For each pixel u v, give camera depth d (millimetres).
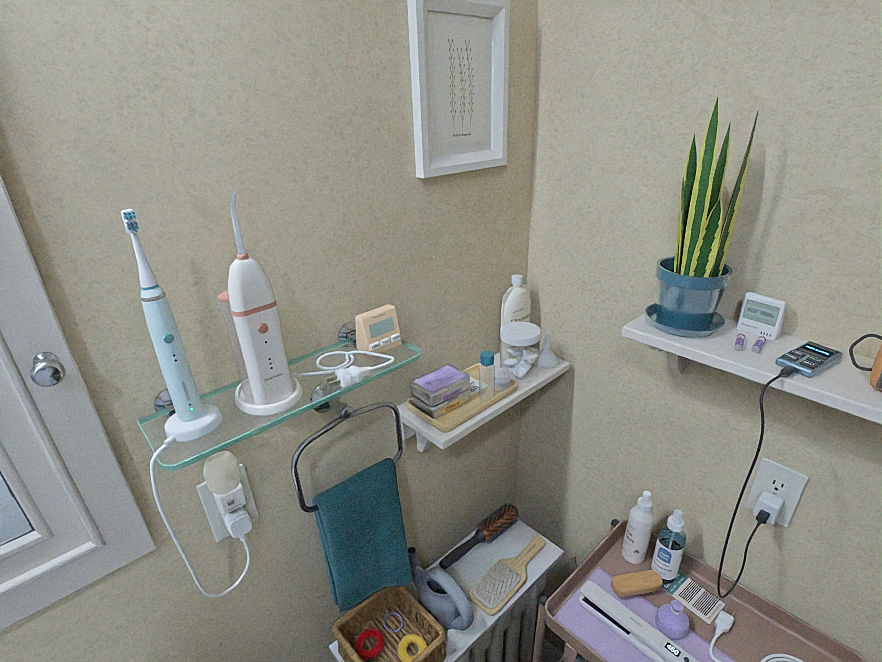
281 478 753
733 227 644
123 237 506
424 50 668
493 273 955
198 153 531
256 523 746
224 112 536
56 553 533
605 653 782
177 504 644
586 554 1182
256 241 609
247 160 570
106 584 607
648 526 890
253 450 702
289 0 544
